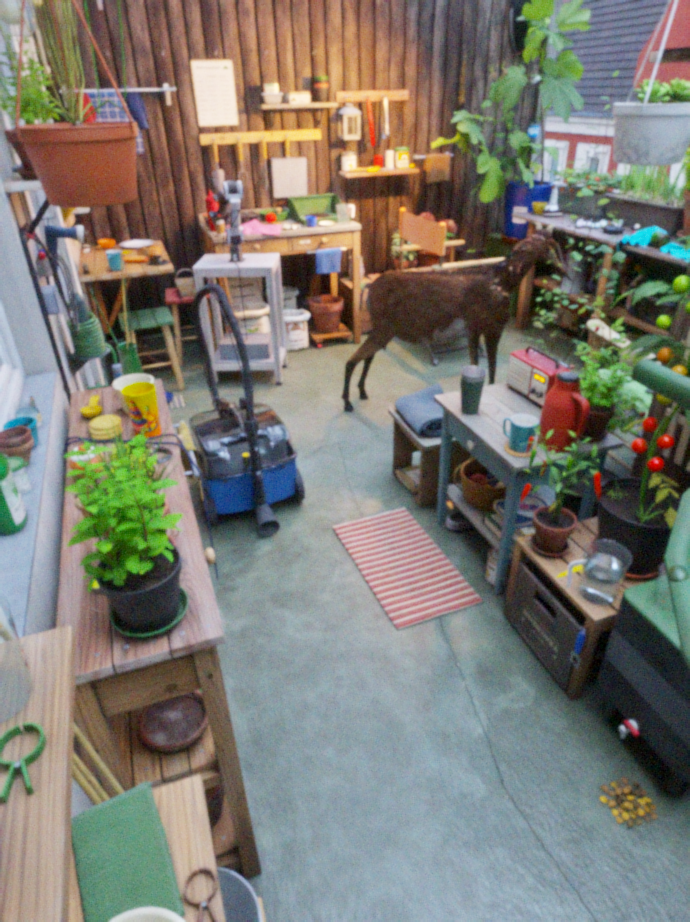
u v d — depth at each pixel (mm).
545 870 1391
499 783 1567
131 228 3953
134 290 4144
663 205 3480
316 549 2383
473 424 2037
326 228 3809
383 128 4124
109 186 944
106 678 953
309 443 3101
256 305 4133
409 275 2992
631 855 1415
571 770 1593
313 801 1538
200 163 3903
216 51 3597
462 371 2071
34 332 1661
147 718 1223
